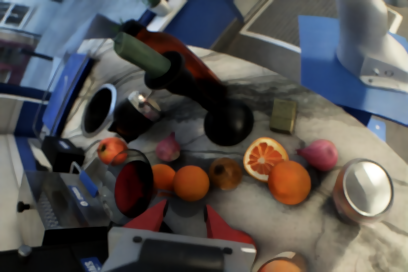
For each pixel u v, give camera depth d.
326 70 0.283
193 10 0.682
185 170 0.322
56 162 0.538
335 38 0.223
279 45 0.787
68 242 0.394
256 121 0.289
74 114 0.624
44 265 0.295
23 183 0.410
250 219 0.329
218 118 0.291
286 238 0.297
